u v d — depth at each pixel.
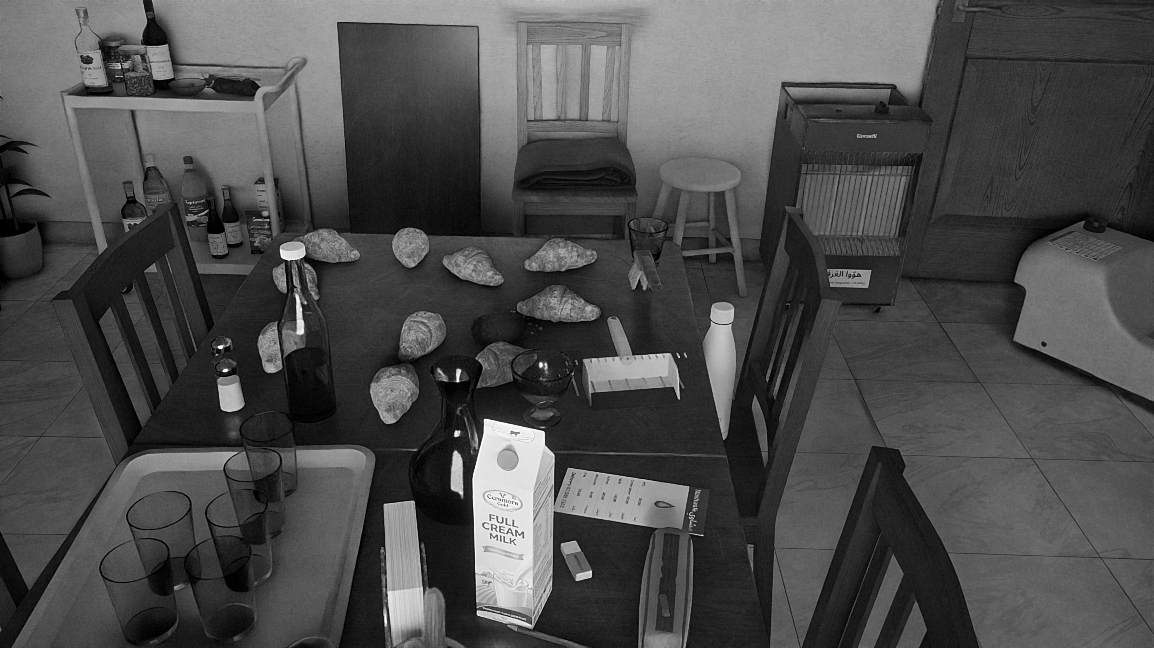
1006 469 2.710
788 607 2.229
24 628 1.115
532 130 3.545
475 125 3.556
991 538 2.456
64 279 3.590
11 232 3.559
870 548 1.263
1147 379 2.981
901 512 1.140
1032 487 2.643
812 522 2.490
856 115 3.149
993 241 3.663
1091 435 2.866
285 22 3.457
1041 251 3.165
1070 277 3.086
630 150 3.676
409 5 3.425
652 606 1.120
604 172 3.236
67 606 1.167
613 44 3.442
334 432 1.494
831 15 3.433
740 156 3.685
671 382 1.631
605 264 2.048
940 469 2.702
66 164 3.720
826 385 3.070
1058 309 3.141
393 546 1.089
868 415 2.927
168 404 1.552
